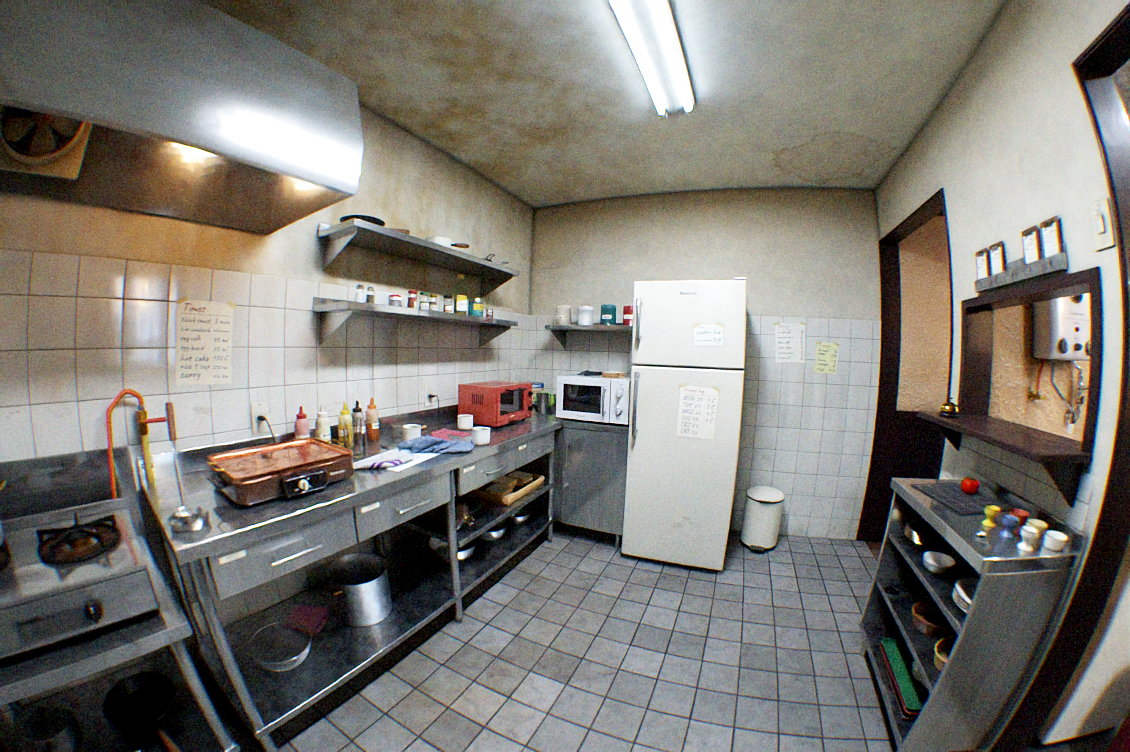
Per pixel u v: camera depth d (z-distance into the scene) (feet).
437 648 4.221
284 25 2.738
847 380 6.967
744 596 5.481
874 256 6.594
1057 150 1.541
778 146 5.683
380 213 5.422
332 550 2.990
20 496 1.238
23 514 1.235
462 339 7.561
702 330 6.180
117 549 1.529
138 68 1.098
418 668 3.799
